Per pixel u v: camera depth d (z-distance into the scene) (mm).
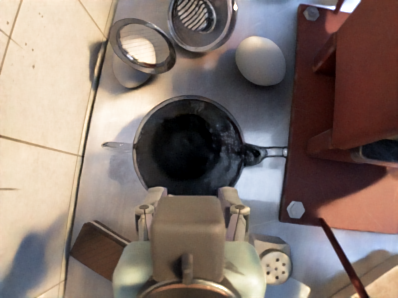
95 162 434
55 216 388
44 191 353
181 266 87
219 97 436
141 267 97
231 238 136
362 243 394
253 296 94
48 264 377
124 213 422
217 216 90
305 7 432
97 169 433
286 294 390
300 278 394
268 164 418
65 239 424
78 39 383
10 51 256
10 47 255
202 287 84
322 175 398
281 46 440
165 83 444
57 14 322
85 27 396
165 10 460
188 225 85
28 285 329
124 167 431
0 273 275
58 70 348
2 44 243
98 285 410
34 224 336
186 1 393
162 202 101
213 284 87
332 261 394
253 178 417
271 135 424
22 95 286
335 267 393
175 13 431
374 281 358
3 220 277
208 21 386
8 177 280
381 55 217
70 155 414
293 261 398
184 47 429
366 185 392
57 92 354
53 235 386
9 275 291
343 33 304
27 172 313
